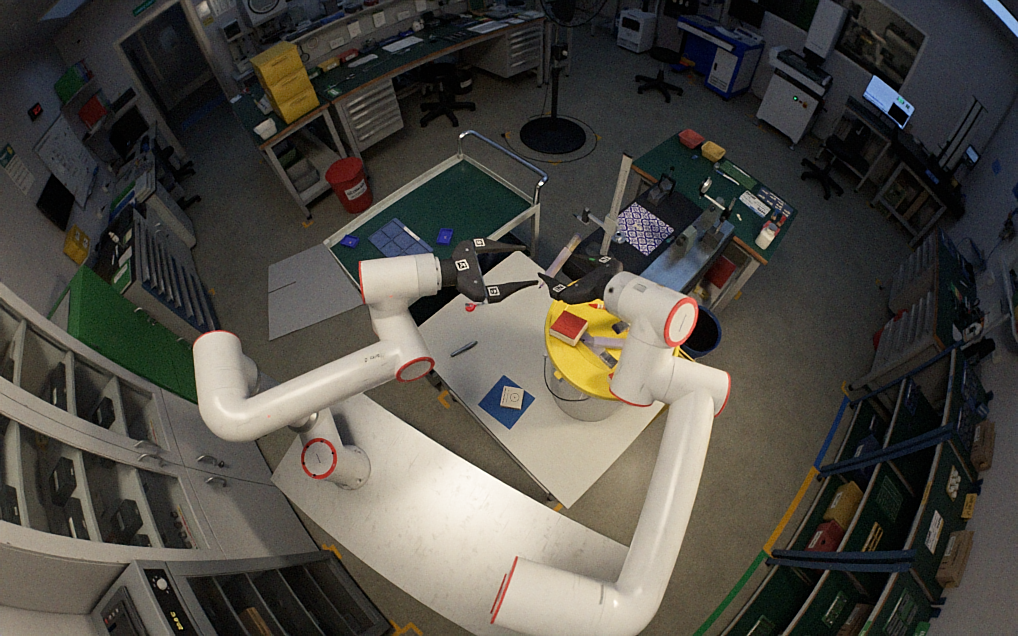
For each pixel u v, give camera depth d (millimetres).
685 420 528
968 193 1523
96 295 978
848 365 1921
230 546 994
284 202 2736
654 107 3141
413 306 1639
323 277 2343
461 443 1863
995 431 652
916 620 485
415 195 1505
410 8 2393
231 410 562
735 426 1823
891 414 1731
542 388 1199
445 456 1119
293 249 2487
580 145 2808
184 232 2439
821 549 1337
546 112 3080
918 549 622
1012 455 465
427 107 3108
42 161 928
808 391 1872
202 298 2052
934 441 831
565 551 982
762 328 2072
